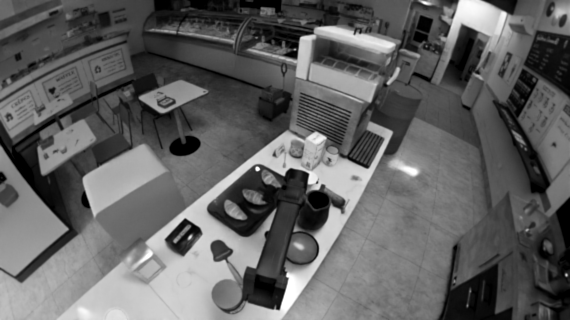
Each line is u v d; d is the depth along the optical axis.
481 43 5.801
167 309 0.622
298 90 1.235
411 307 1.415
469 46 7.894
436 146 3.181
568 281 0.461
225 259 0.797
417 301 1.450
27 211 1.030
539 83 1.642
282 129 3.093
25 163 1.547
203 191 2.165
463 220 2.095
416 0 7.260
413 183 2.501
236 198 1.030
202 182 2.251
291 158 1.282
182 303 0.650
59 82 2.633
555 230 0.898
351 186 1.155
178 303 0.647
